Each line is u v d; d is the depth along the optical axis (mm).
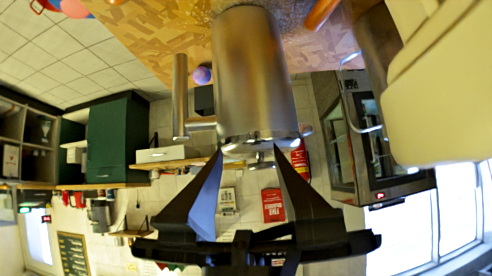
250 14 241
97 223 1791
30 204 1425
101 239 1995
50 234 2054
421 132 59
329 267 1746
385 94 81
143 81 1757
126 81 1698
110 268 1922
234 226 1910
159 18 252
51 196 1639
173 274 1865
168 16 252
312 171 1936
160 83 1851
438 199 1948
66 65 1244
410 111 64
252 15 241
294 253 108
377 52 256
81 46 1108
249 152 223
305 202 117
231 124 222
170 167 1854
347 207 1559
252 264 110
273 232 134
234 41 236
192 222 125
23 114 1392
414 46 61
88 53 1199
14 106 1294
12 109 1280
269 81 224
